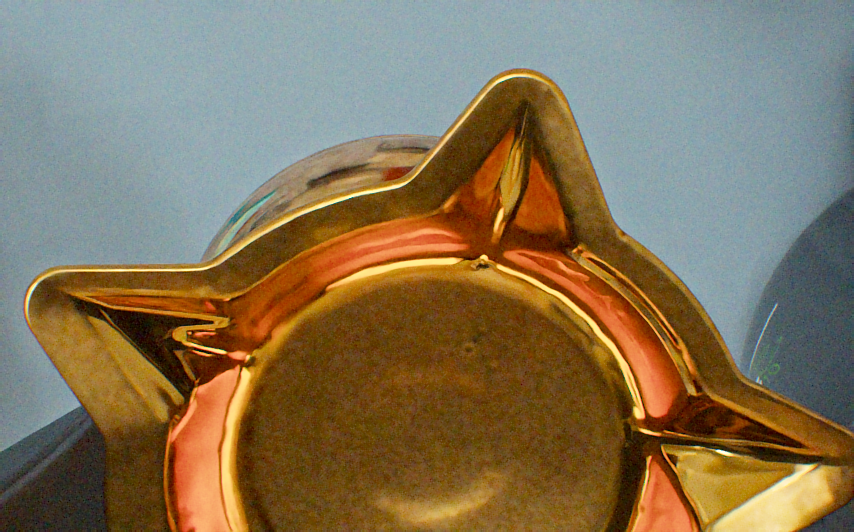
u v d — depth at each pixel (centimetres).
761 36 26.9
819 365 23.3
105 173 28.5
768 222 28.1
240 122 28.0
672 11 26.8
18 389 30.3
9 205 28.9
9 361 30.1
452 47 27.3
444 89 27.6
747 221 28.1
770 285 27.2
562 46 27.2
